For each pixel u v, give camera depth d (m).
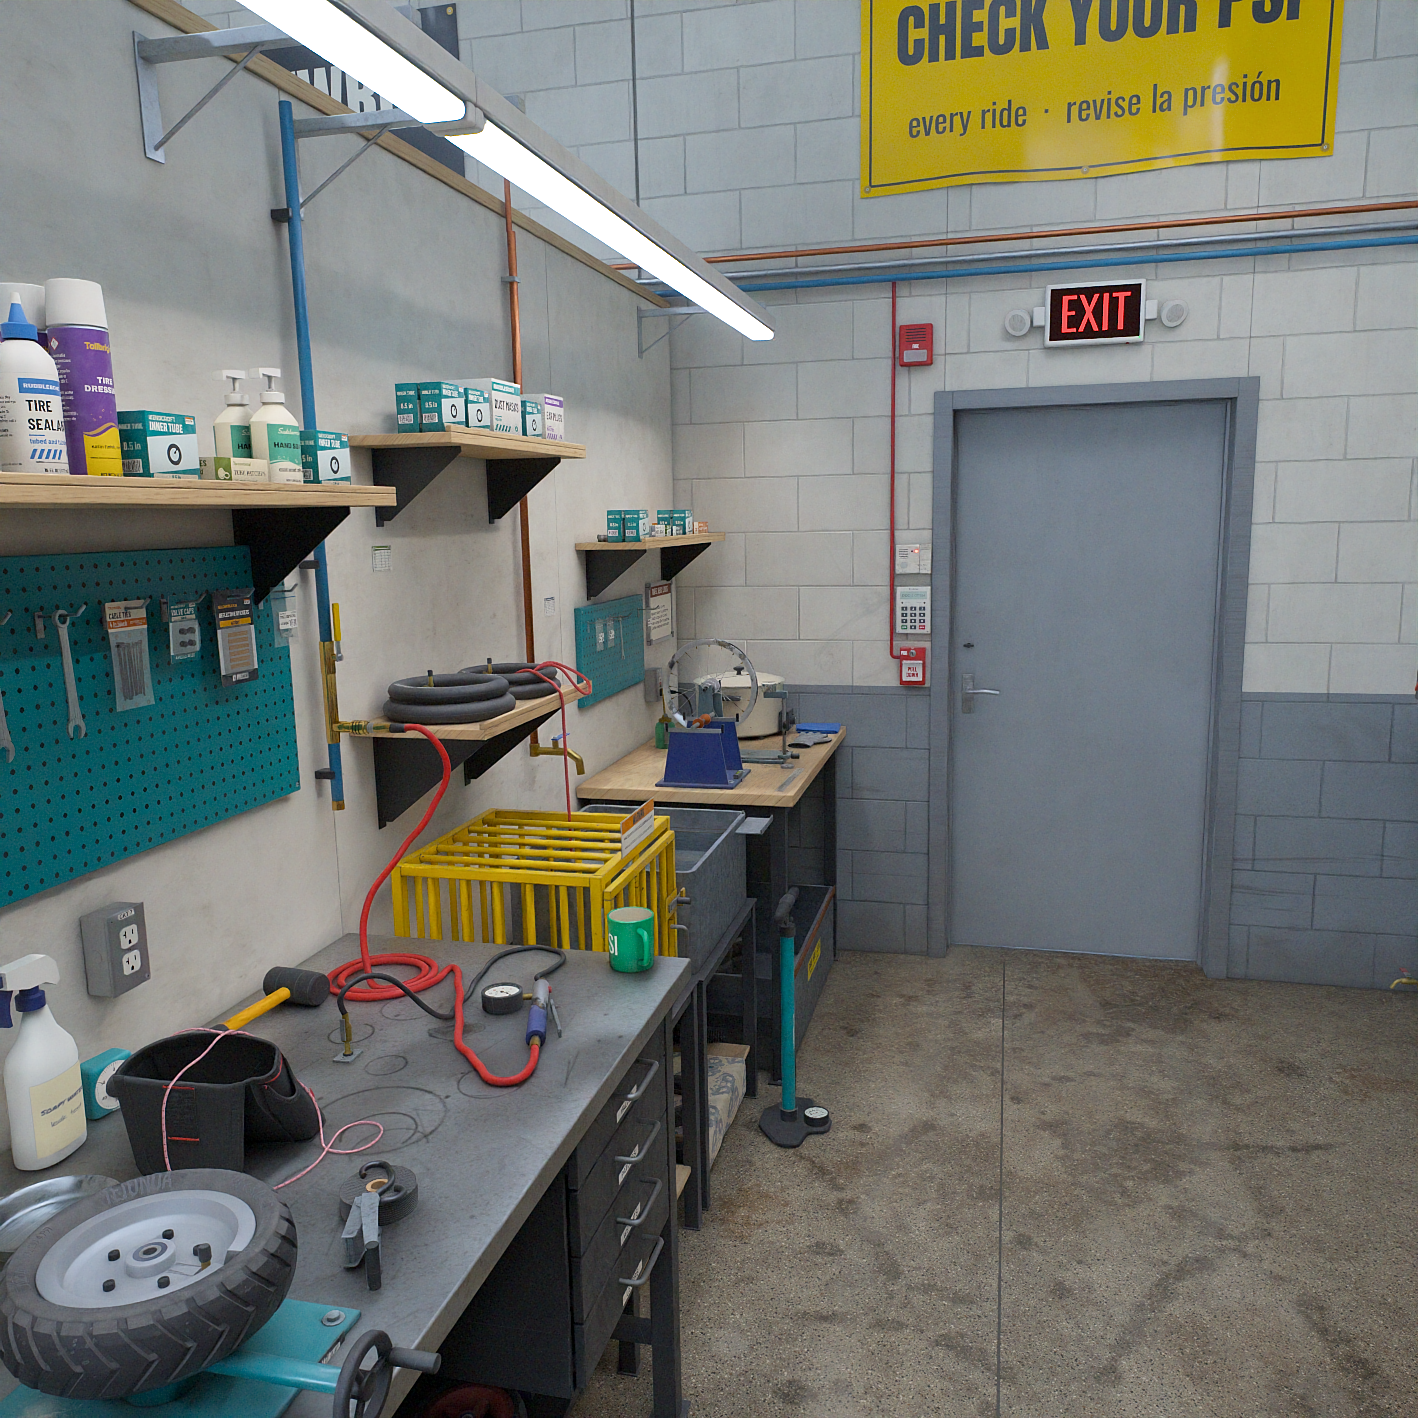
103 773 1.662
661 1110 2.091
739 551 4.468
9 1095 1.467
